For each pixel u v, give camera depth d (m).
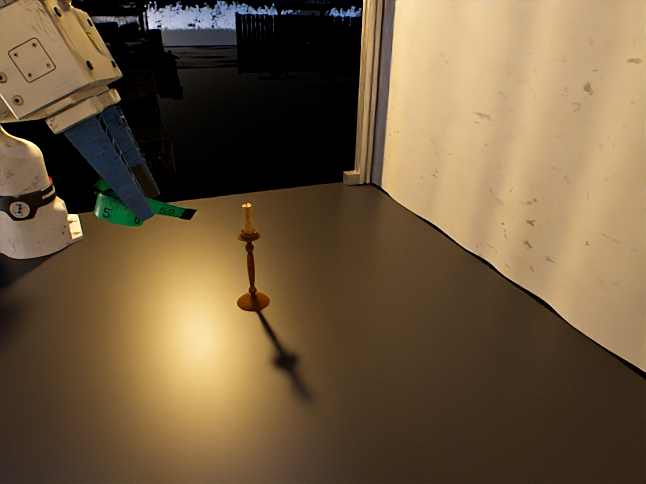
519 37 0.729
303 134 5.834
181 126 6.122
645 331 0.598
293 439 0.507
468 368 0.618
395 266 0.882
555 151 0.698
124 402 0.551
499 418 0.537
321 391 0.577
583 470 0.469
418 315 0.733
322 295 0.784
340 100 8.672
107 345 0.650
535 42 0.702
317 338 0.676
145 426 0.519
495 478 0.462
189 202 1.181
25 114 0.253
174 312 0.730
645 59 0.537
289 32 12.697
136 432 0.510
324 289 0.802
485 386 0.586
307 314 0.731
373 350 0.652
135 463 0.473
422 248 0.955
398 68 1.110
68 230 0.940
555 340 0.675
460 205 0.953
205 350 0.646
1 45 0.236
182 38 32.274
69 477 0.453
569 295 0.710
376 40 1.149
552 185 0.716
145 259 0.892
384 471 0.471
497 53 0.778
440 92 0.960
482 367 0.620
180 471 0.466
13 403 0.542
